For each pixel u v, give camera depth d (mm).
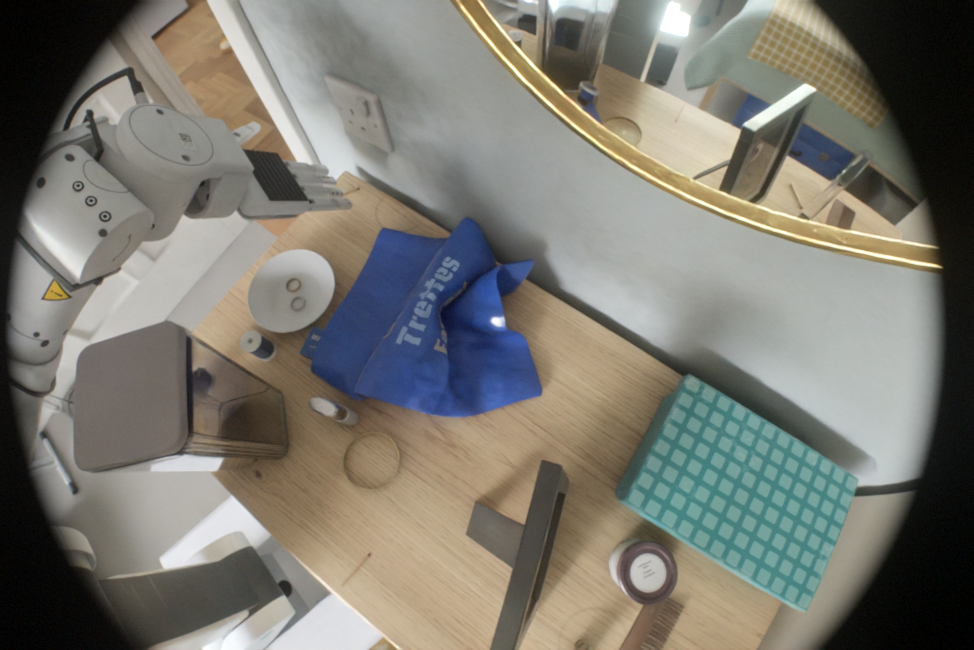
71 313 276
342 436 475
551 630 397
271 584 709
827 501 363
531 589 259
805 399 392
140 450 271
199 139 325
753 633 381
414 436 472
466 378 490
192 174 306
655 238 355
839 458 429
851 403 348
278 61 498
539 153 360
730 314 370
